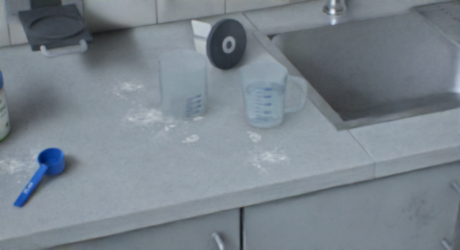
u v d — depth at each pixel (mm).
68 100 1598
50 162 1415
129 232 1360
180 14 1874
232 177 1392
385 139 1486
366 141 1480
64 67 1706
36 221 1297
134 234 1365
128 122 1533
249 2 1916
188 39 1809
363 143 1475
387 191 1500
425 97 2029
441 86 2040
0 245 1267
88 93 1620
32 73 1686
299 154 1447
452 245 1574
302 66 1887
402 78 1991
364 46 1916
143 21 1854
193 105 1582
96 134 1500
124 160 1433
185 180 1385
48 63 1721
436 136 1493
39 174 1367
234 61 1698
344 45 1898
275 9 1935
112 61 1727
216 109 1570
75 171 1407
